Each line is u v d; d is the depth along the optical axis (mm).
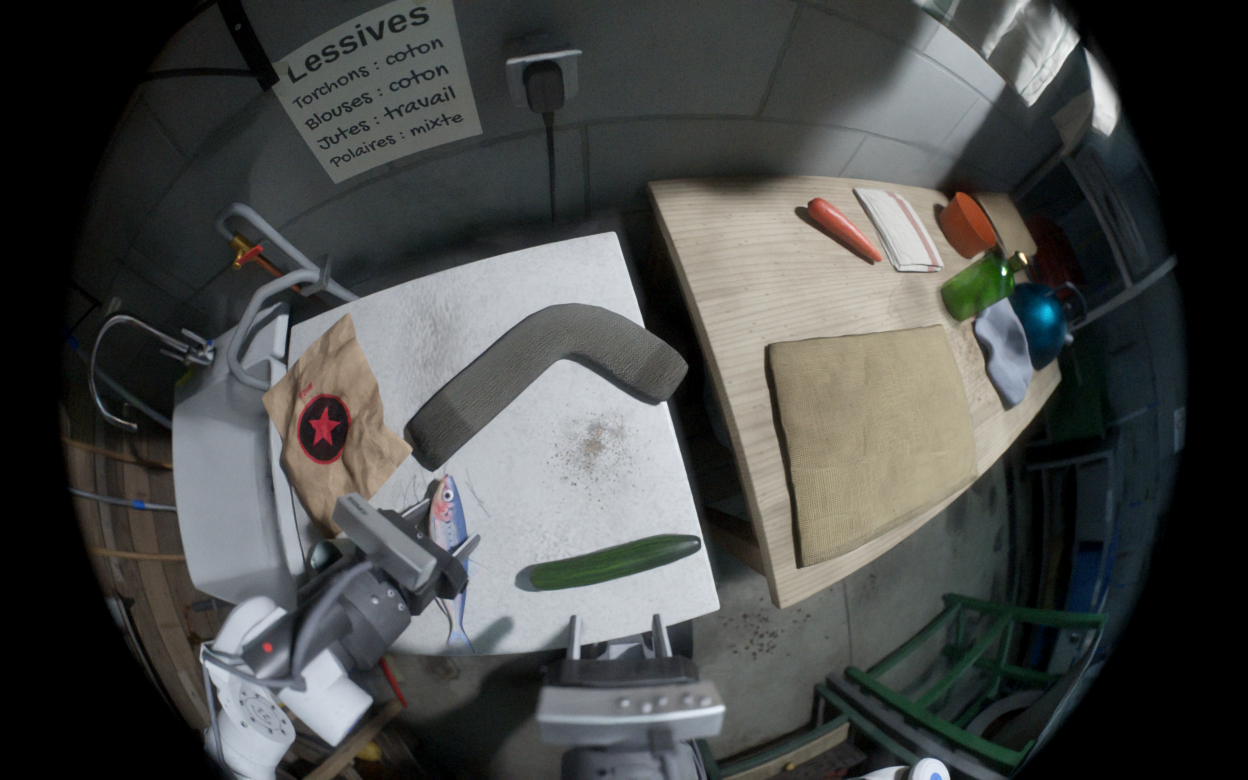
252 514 544
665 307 1003
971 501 1201
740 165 486
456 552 304
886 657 973
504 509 377
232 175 184
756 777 577
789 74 309
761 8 213
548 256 472
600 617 346
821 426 378
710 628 1053
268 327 411
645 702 114
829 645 1017
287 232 322
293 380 396
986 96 244
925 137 402
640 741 101
